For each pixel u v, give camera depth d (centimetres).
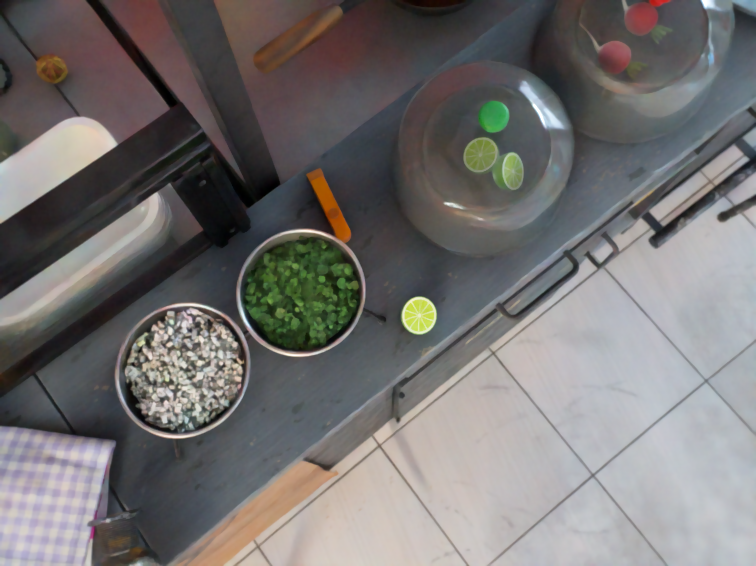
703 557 176.8
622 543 177.5
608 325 189.4
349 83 100.0
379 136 91.1
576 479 180.8
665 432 183.2
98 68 100.7
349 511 179.6
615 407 184.6
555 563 176.6
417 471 181.5
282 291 80.7
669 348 187.9
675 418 184.0
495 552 177.2
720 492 180.0
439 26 101.8
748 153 192.7
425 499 180.0
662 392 185.4
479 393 185.7
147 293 86.8
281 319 80.1
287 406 83.6
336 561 177.1
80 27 102.1
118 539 75.7
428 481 181.0
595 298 191.0
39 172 90.5
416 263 87.3
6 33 102.0
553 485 180.5
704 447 182.4
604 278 192.2
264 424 83.2
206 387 77.7
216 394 77.7
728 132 158.6
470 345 133.4
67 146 90.9
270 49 90.8
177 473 82.1
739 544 177.4
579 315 190.0
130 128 98.7
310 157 97.6
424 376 124.0
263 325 79.8
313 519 179.3
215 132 98.5
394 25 101.9
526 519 178.8
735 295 190.9
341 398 83.8
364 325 85.7
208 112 99.2
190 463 82.3
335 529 178.7
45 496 79.4
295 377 84.4
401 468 181.7
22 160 89.0
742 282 191.7
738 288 191.3
